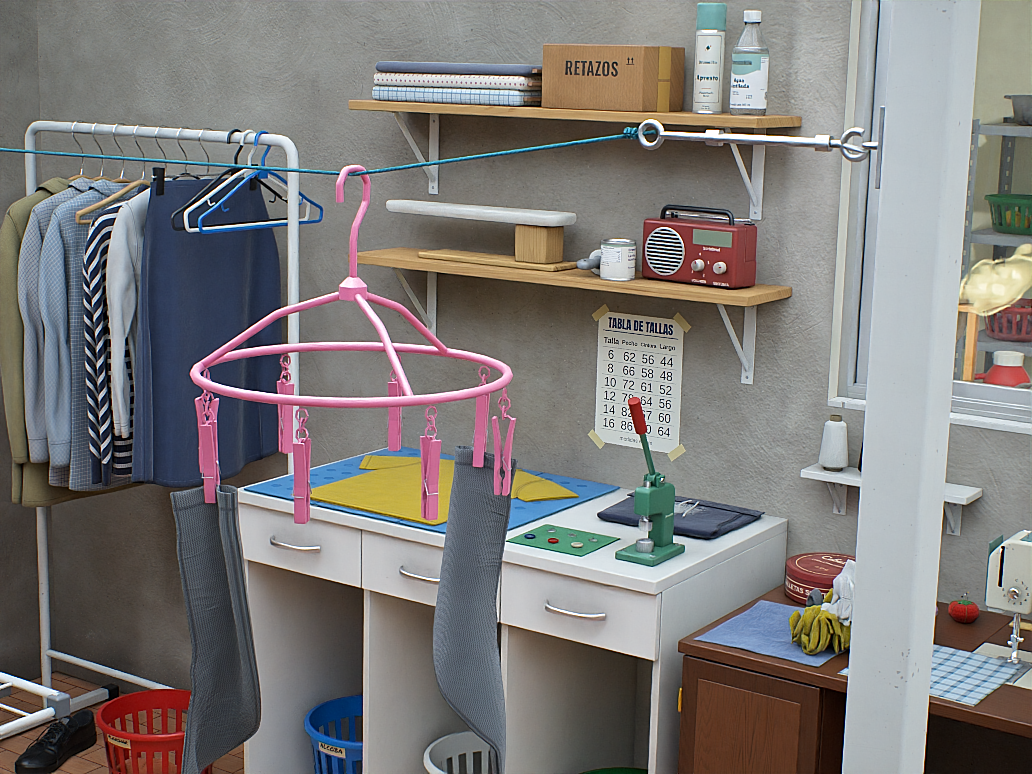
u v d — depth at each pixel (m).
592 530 3.366
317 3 4.002
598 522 3.426
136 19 4.349
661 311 3.593
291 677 3.836
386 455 3.930
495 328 3.846
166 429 3.902
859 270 3.394
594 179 3.640
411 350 1.705
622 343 3.656
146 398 3.821
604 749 3.670
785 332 3.434
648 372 3.629
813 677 2.889
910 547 1.257
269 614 3.745
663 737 3.146
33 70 4.574
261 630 3.730
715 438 3.562
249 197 4.032
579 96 3.413
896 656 1.276
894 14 1.205
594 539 3.287
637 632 3.093
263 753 3.789
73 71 4.511
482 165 3.800
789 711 2.926
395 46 3.891
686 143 3.500
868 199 3.374
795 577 3.260
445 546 1.702
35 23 4.560
